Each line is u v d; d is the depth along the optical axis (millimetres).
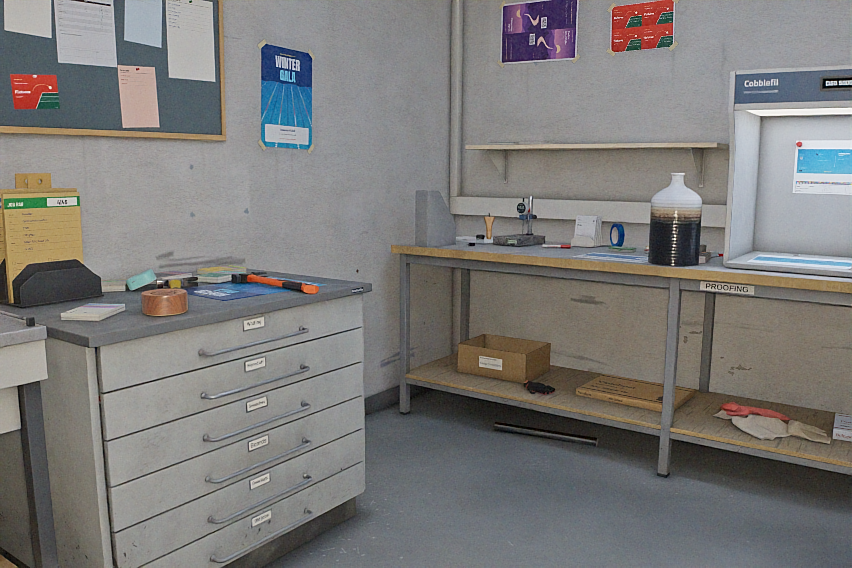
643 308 3643
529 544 2433
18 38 2153
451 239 3626
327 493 2433
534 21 3788
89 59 2347
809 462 2635
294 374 2196
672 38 3390
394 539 2465
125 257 2544
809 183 3047
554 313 3937
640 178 3570
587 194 3742
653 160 3521
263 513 2196
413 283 3976
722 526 2546
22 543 2059
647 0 3436
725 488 2860
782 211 3125
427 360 4158
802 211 3078
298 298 2215
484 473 3017
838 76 2477
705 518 2609
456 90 4063
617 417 3061
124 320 1853
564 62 3723
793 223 3105
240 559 2199
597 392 3303
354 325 2467
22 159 2215
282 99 3071
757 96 2646
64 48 2274
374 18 3503
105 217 2467
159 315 1906
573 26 3668
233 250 2940
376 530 2527
